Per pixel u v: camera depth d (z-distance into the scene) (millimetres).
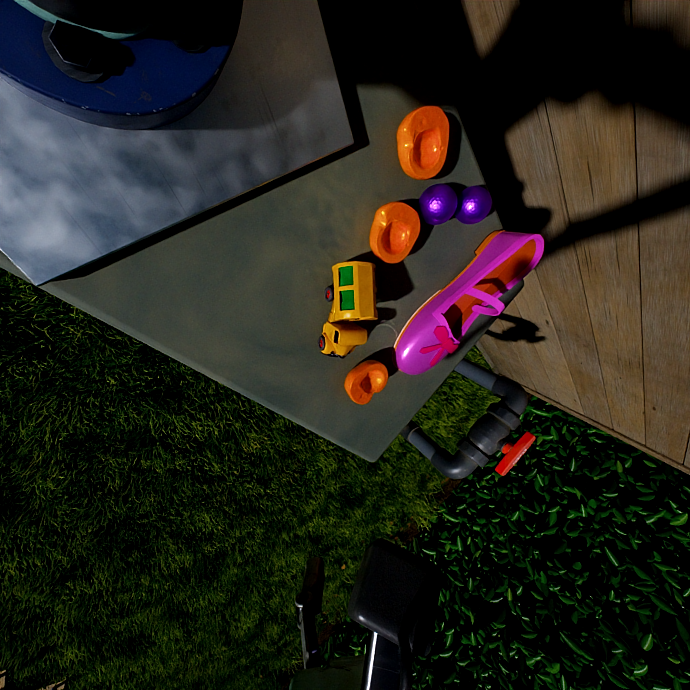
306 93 254
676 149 446
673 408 976
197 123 230
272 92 243
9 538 1003
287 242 311
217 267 290
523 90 519
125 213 231
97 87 169
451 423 1916
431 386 513
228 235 284
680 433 1069
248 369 347
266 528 1514
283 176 286
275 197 289
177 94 185
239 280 304
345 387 399
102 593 1253
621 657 1467
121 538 1171
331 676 138
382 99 299
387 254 340
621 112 455
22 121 191
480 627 1844
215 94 228
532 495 2076
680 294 631
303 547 1739
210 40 182
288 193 293
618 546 1679
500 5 448
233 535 1426
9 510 945
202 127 232
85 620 1226
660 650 1431
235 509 1392
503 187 713
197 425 1135
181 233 267
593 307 844
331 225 325
